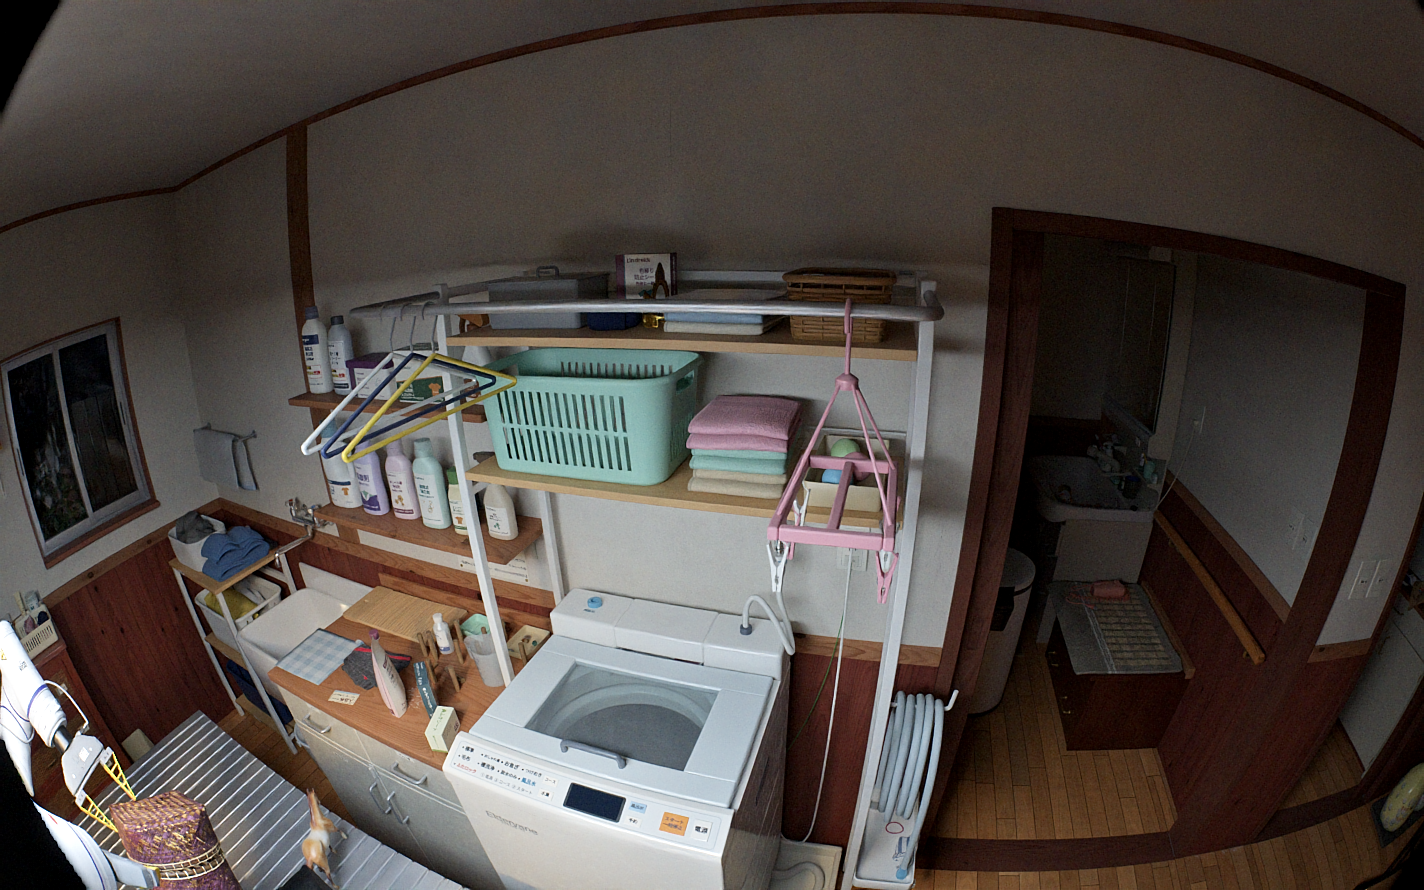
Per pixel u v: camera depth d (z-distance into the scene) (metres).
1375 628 0.985
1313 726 1.113
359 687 1.319
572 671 1.276
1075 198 0.995
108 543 1.451
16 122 0.296
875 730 1.063
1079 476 3.109
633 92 1.146
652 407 1.008
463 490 1.139
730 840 0.882
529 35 1.098
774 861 1.552
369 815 1.436
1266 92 0.785
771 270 1.194
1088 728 1.971
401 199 1.364
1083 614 2.257
